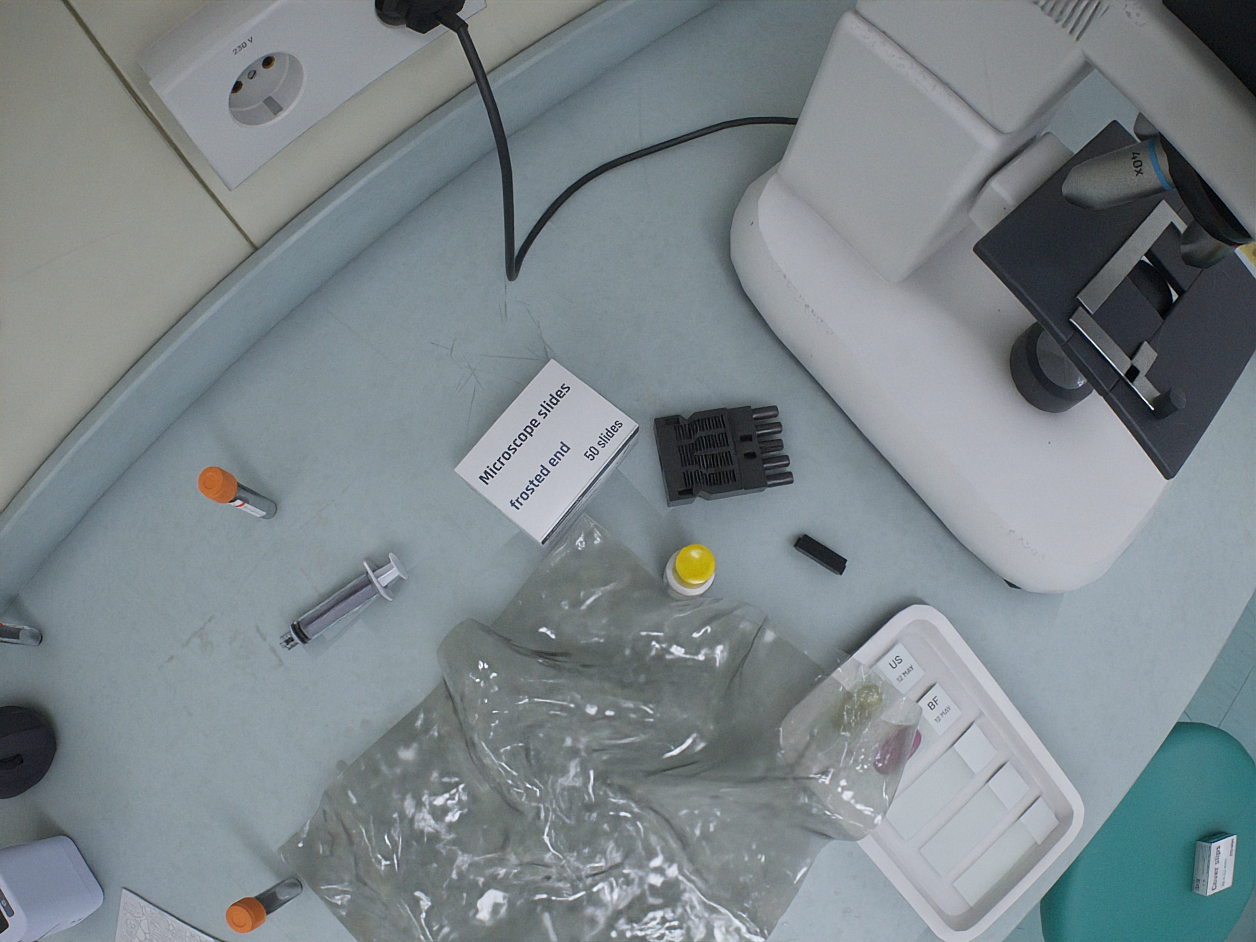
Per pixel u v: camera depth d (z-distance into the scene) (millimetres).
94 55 246
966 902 389
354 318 481
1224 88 175
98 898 384
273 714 424
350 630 435
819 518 447
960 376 409
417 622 436
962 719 416
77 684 426
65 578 443
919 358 411
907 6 267
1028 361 387
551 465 421
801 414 462
